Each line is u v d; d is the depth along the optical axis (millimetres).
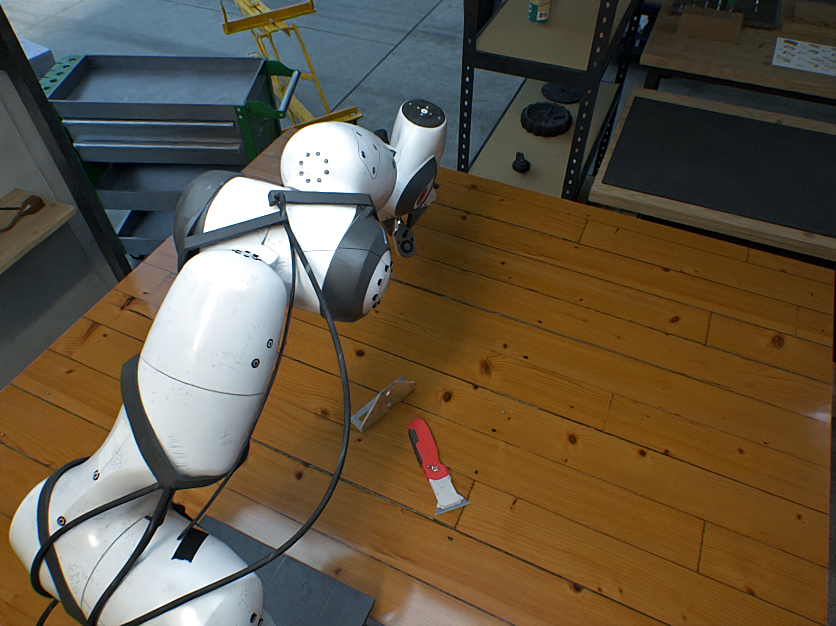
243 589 516
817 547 932
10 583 909
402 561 925
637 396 1117
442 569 916
